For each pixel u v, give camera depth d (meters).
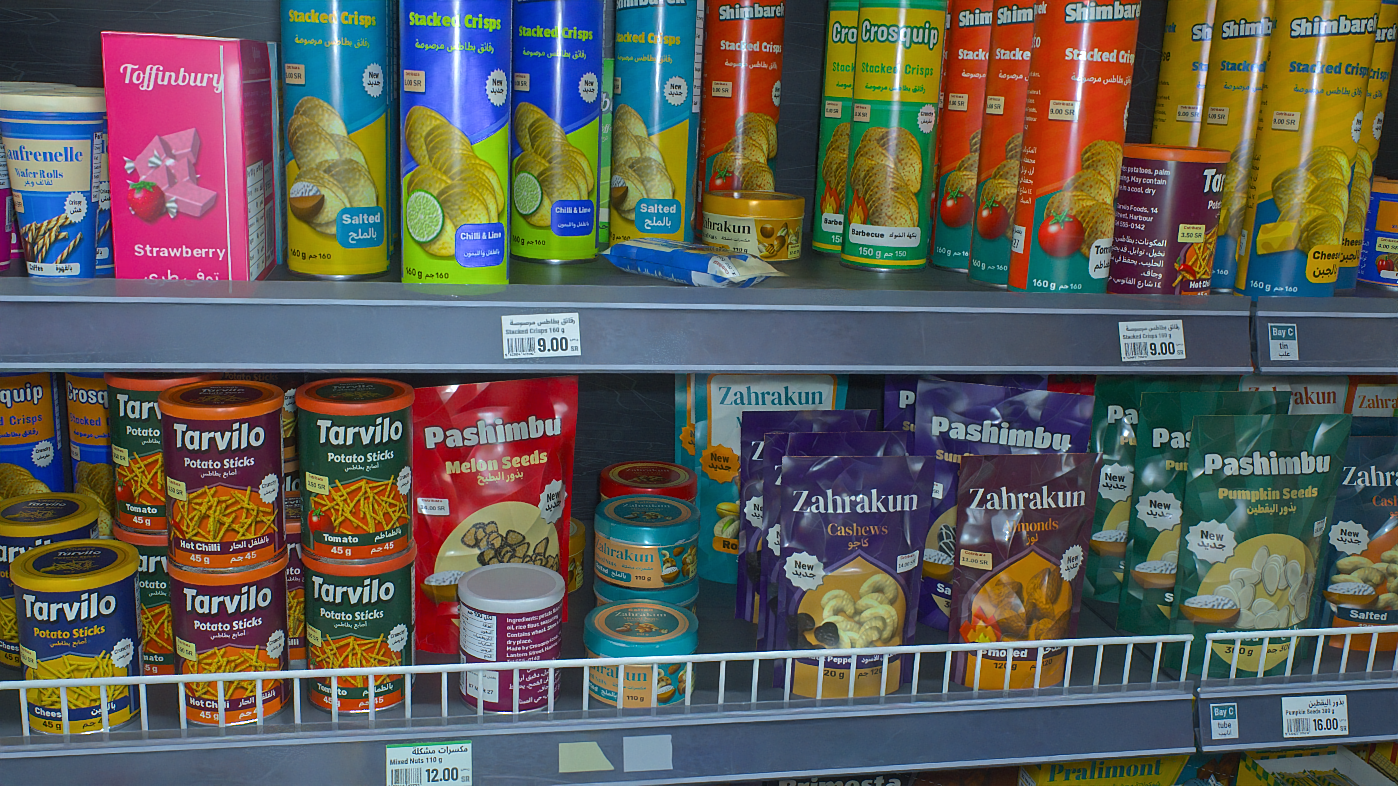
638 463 1.164
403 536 0.897
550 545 1.031
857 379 1.341
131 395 0.890
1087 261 0.905
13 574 0.838
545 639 0.912
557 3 0.958
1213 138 1.009
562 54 0.967
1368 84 1.009
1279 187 0.937
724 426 1.149
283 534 0.885
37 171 0.769
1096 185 0.893
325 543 0.875
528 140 0.986
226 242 0.793
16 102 0.753
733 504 1.155
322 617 0.891
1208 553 1.011
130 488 0.908
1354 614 1.084
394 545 0.890
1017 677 0.987
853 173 1.042
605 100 1.113
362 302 0.803
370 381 0.916
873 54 1.010
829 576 0.945
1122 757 0.975
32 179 0.771
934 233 1.077
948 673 0.952
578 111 0.982
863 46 1.017
